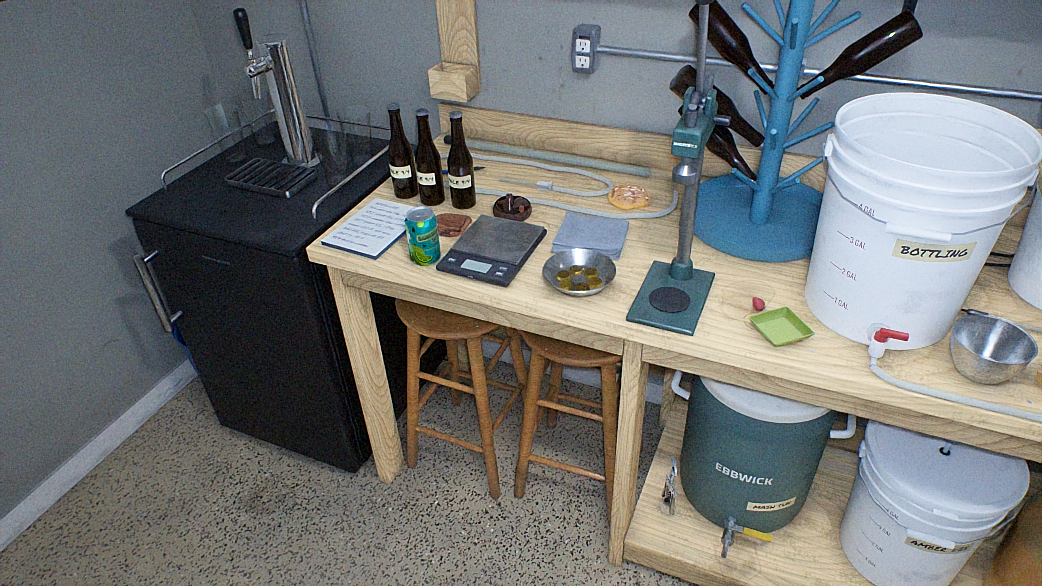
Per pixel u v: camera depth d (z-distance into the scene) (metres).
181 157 2.267
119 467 2.201
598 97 1.807
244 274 1.712
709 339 1.295
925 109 1.257
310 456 2.114
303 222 1.676
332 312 1.777
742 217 1.615
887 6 1.435
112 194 2.068
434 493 2.084
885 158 1.063
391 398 2.166
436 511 2.033
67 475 2.119
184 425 2.333
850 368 1.223
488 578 1.862
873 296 1.202
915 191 1.063
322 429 1.991
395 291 1.595
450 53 1.884
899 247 1.127
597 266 1.477
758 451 1.583
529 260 1.518
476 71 1.874
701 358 1.347
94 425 2.185
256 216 1.706
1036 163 1.037
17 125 1.778
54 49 1.821
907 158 1.312
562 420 2.295
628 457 1.600
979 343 1.232
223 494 2.106
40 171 1.857
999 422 1.134
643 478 2.101
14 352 1.900
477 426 2.287
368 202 1.741
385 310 2.017
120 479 2.163
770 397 1.528
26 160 1.817
